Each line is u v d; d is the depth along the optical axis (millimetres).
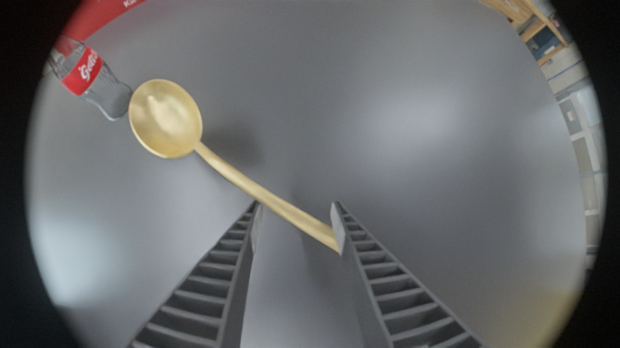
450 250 194
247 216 108
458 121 231
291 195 187
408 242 191
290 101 206
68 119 163
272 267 172
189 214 172
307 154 196
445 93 238
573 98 1055
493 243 203
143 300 144
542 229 224
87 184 156
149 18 217
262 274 170
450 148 219
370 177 199
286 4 241
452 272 189
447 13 304
